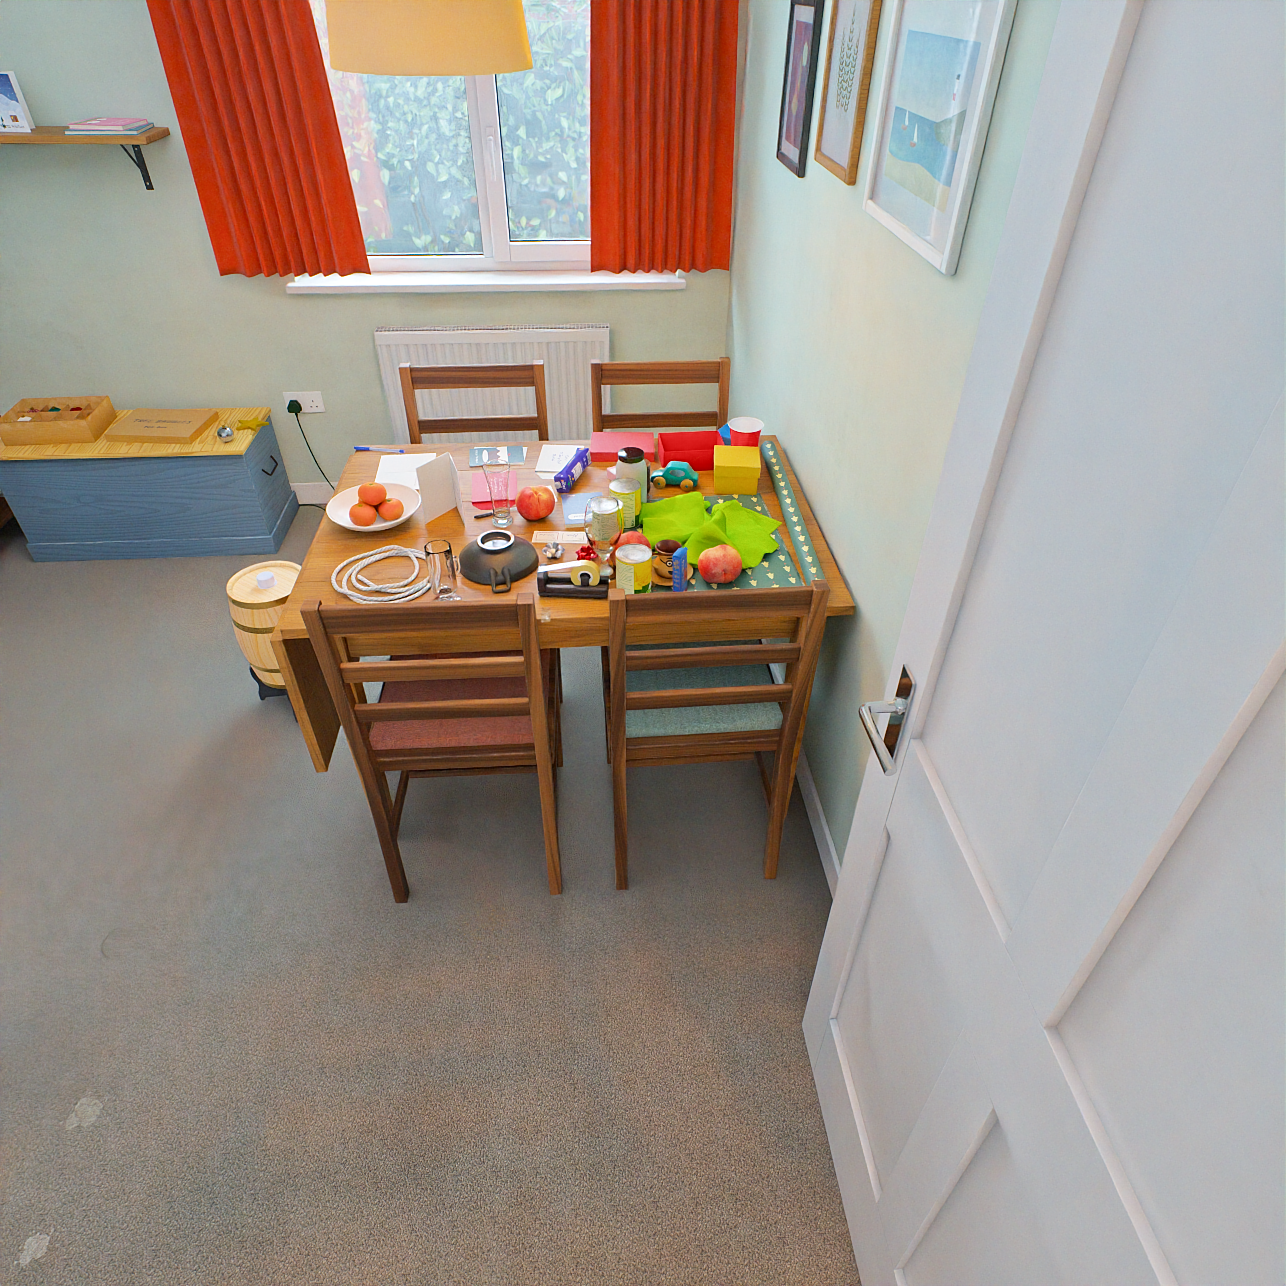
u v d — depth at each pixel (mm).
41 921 2021
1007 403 835
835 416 1937
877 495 1683
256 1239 1524
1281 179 521
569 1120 1684
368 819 2271
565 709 2617
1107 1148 739
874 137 1567
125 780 2371
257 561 3247
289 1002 1869
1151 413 646
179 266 2991
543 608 1770
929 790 1072
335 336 3185
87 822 2254
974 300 1241
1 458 2944
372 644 1808
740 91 2802
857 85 1675
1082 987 774
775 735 1912
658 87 2705
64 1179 1596
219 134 2686
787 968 1945
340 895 2085
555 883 2065
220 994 1882
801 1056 1788
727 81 2716
